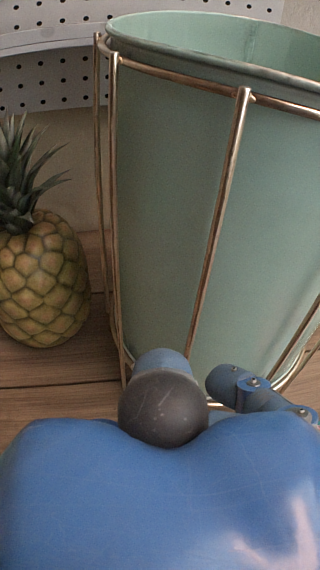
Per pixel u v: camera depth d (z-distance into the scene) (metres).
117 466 0.052
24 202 0.279
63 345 0.417
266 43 0.249
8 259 0.298
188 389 0.068
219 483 0.050
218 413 0.132
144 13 0.195
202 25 0.233
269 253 0.177
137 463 0.053
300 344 0.276
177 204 0.173
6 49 0.221
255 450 0.054
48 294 0.323
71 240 0.336
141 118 0.154
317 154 0.131
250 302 0.207
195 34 0.238
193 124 0.138
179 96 0.132
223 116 0.129
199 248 0.186
